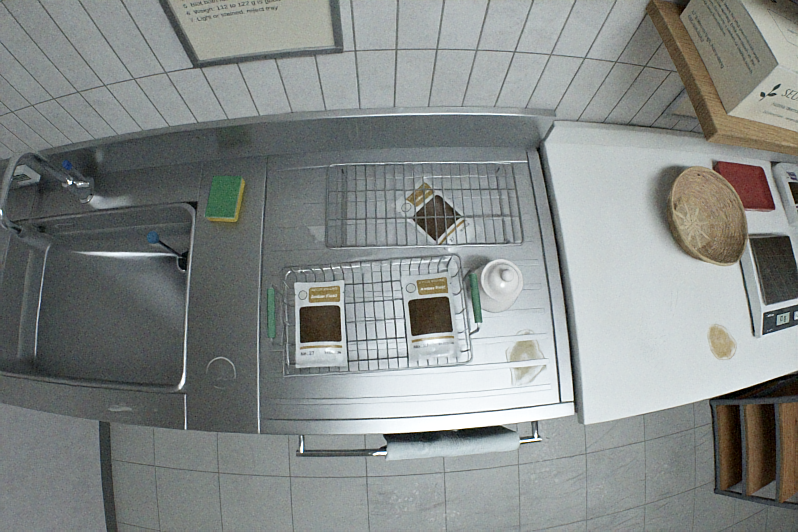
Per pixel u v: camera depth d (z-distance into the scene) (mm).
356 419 762
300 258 858
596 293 807
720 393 737
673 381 750
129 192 897
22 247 921
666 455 1486
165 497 1450
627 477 1468
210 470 1493
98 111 711
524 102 792
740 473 1373
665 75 670
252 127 806
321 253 861
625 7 524
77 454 1273
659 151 908
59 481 1127
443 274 839
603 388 752
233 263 847
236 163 914
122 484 1456
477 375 791
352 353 804
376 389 784
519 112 801
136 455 1498
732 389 738
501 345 807
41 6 430
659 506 1418
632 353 770
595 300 803
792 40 331
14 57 507
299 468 1505
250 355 794
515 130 855
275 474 1496
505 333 814
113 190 900
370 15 573
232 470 1496
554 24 581
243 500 1461
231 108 772
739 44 371
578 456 1506
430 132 861
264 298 834
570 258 828
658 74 670
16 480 909
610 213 858
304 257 859
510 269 739
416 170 915
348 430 754
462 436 846
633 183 880
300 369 792
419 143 903
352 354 803
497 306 776
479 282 779
